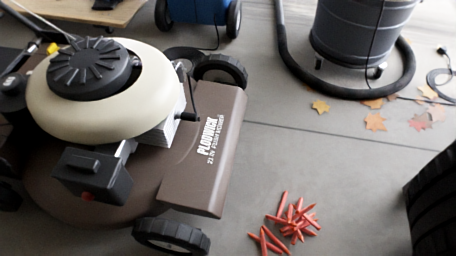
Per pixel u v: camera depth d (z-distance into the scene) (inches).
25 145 30.02
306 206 31.51
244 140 36.70
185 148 29.55
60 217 26.64
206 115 32.19
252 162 34.85
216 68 35.85
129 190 25.06
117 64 24.32
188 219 30.82
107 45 25.55
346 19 35.67
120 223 26.76
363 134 37.02
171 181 27.44
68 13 48.43
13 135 27.67
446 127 37.55
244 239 29.53
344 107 39.71
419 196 20.01
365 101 40.17
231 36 46.12
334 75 43.44
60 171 21.96
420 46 47.69
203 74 37.14
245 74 36.77
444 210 16.86
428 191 18.86
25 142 30.27
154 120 24.72
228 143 30.52
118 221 26.48
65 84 22.64
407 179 33.15
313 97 40.83
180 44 48.03
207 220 30.75
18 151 28.58
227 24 44.33
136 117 23.52
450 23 51.88
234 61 35.63
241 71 35.91
